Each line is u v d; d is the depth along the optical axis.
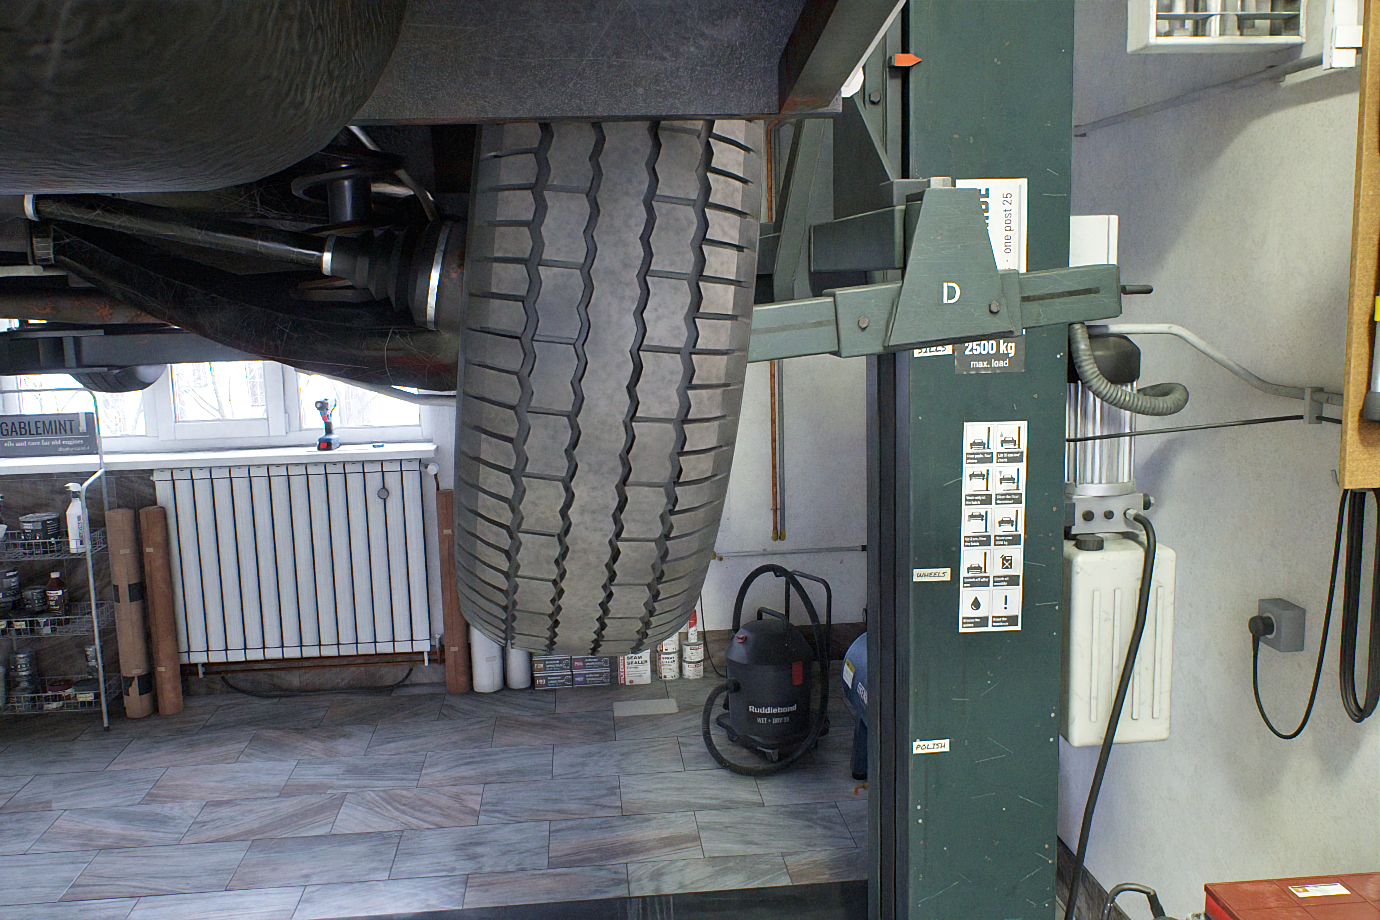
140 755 4.800
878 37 0.563
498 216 0.748
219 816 4.226
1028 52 2.253
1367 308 1.624
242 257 1.408
